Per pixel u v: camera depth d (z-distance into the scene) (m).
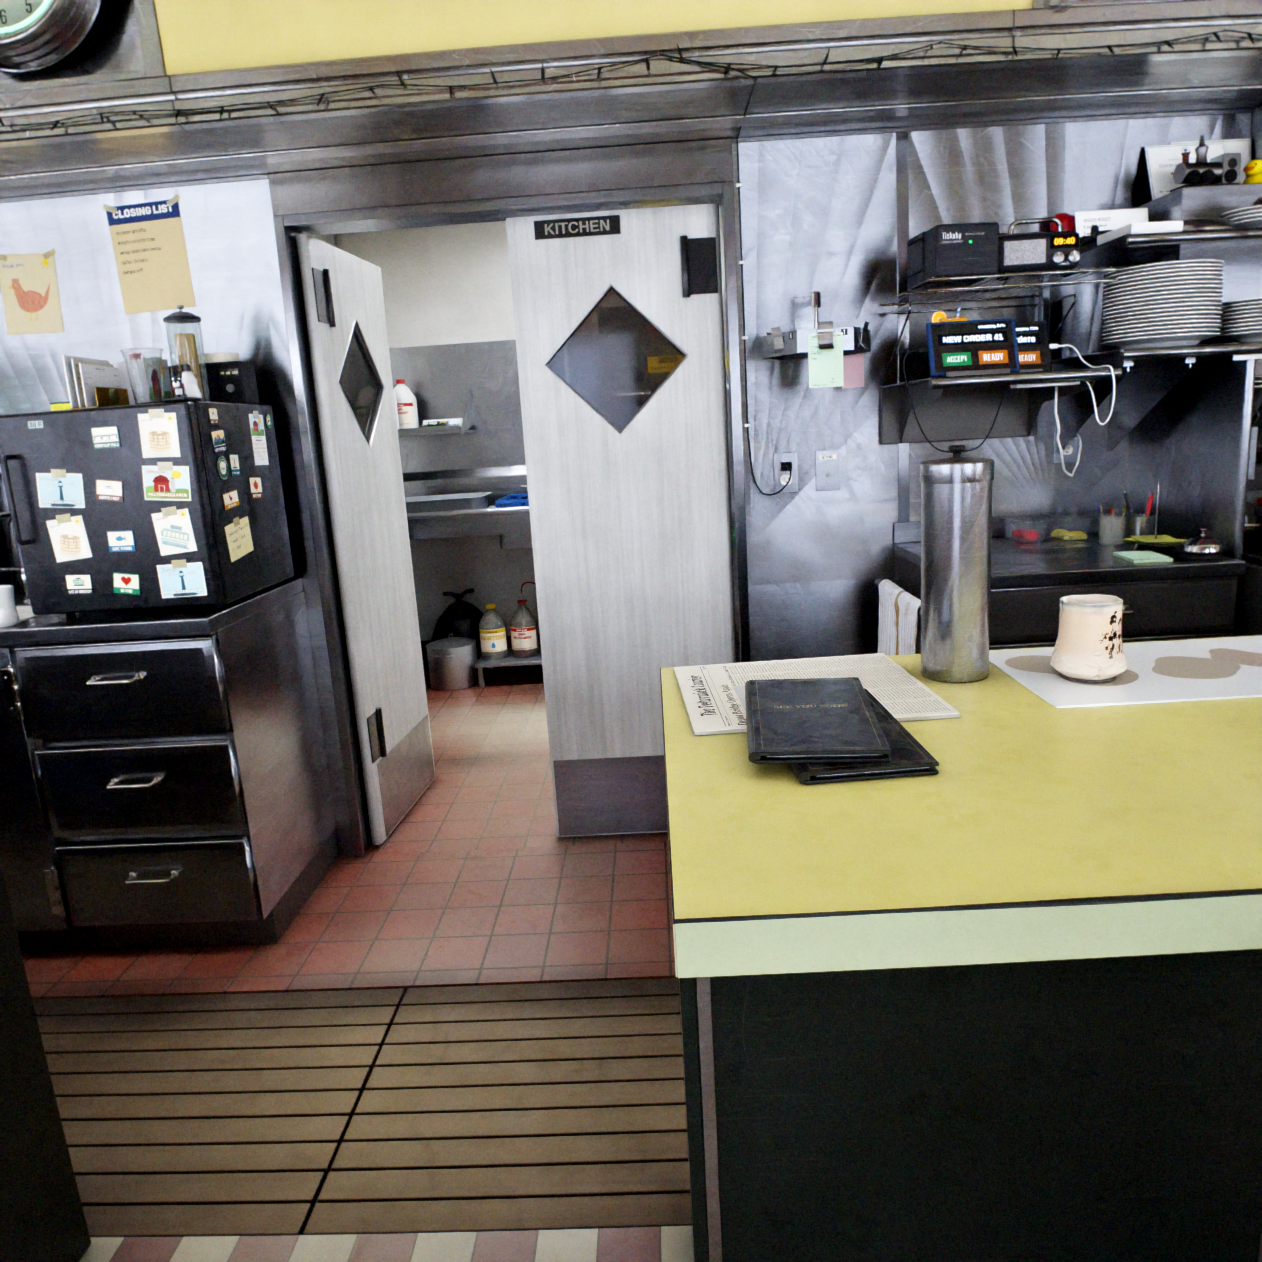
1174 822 0.724
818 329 2.297
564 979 2.210
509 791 3.415
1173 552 2.241
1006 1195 0.953
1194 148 2.446
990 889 0.642
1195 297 2.106
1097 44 2.001
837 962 0.633
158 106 2.072
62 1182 1.459
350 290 2.910
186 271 2.589
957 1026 0.911
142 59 2.184
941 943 0.628
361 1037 2.035
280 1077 1.917
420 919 2.532
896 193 2.504
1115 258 2.383
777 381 2.617
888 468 2.661
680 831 0.768
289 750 2.599
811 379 2.330
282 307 2.605
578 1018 2.058
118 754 2.254
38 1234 1.394
